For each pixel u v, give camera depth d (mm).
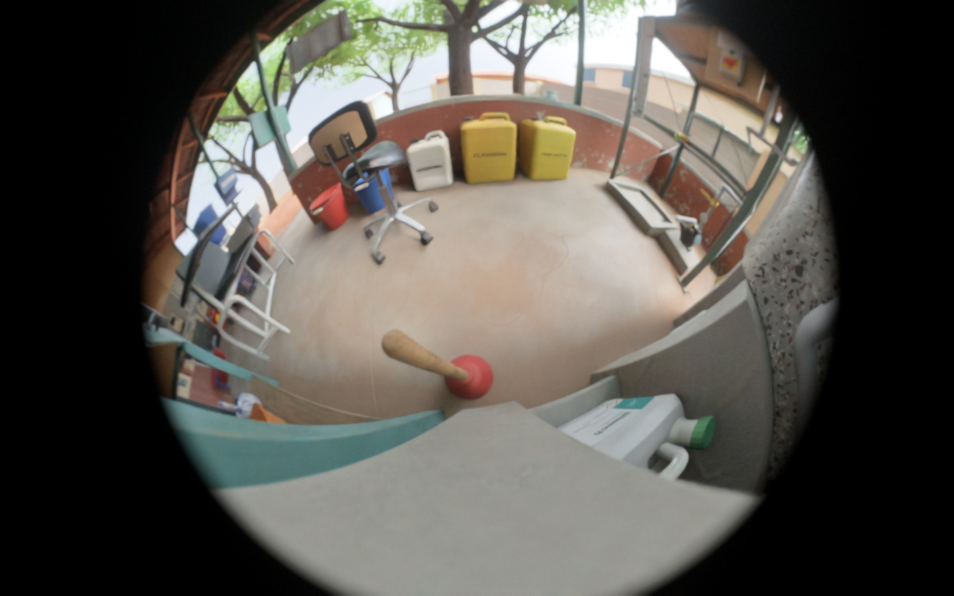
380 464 55
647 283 612
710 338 89
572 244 724
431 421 312
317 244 842
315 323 547
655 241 759
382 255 679
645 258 687
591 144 994
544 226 780
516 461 69
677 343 157
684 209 902
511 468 60
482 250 713
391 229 815
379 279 660
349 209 1008
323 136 208
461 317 575
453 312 584
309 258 778
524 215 821
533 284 629
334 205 765
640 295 584
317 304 599
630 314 547
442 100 631
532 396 440
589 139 954
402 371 480
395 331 119
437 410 407
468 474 58
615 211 878
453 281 644
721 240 263
